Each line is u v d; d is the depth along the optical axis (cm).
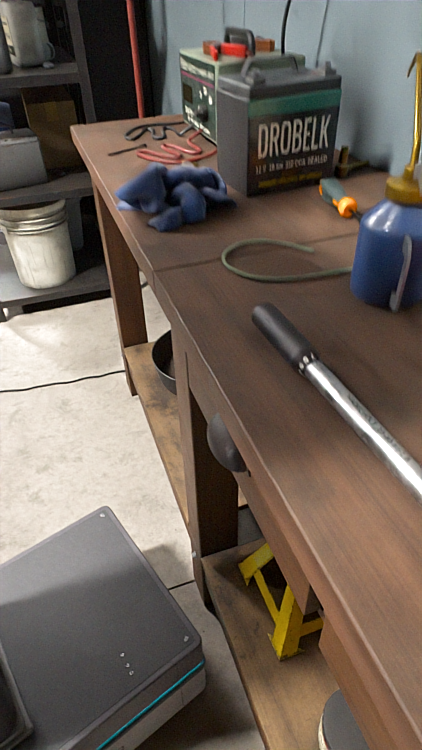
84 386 188.9
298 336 47.7
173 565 130.3
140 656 90.2
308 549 33.9
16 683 87.5
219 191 86.1
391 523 34.8
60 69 185.5
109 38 230.2
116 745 90.4
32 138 197.0
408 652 28.3
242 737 100.9
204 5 160.0
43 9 252.9
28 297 223.8
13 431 171.2
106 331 218.1
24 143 196.6
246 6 133.7
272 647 92.4
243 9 135.6
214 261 67.5
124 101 247.2
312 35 108.4
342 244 70.3
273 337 49.4
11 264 250.1
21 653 91.3
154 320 223.8
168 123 128.9
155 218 79.3
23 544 136.7
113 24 227.7
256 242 71.8
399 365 48.5
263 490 40.8
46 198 201.5
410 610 30.1
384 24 87.6
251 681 88.1
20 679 88.0
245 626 95.5
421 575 31.8
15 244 216.8
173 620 95.0
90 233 277.7
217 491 95.3
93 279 235.0
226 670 110.5
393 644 28.6
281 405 44.6
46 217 210.8
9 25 184.3
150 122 132.7
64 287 229.8
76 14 170.0
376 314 55.8
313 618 96.3
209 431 58.1
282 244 71.0
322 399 45.0
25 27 185.1
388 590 31.1
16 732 80.4
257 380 47.5
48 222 212.6
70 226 250.4
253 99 76.8
